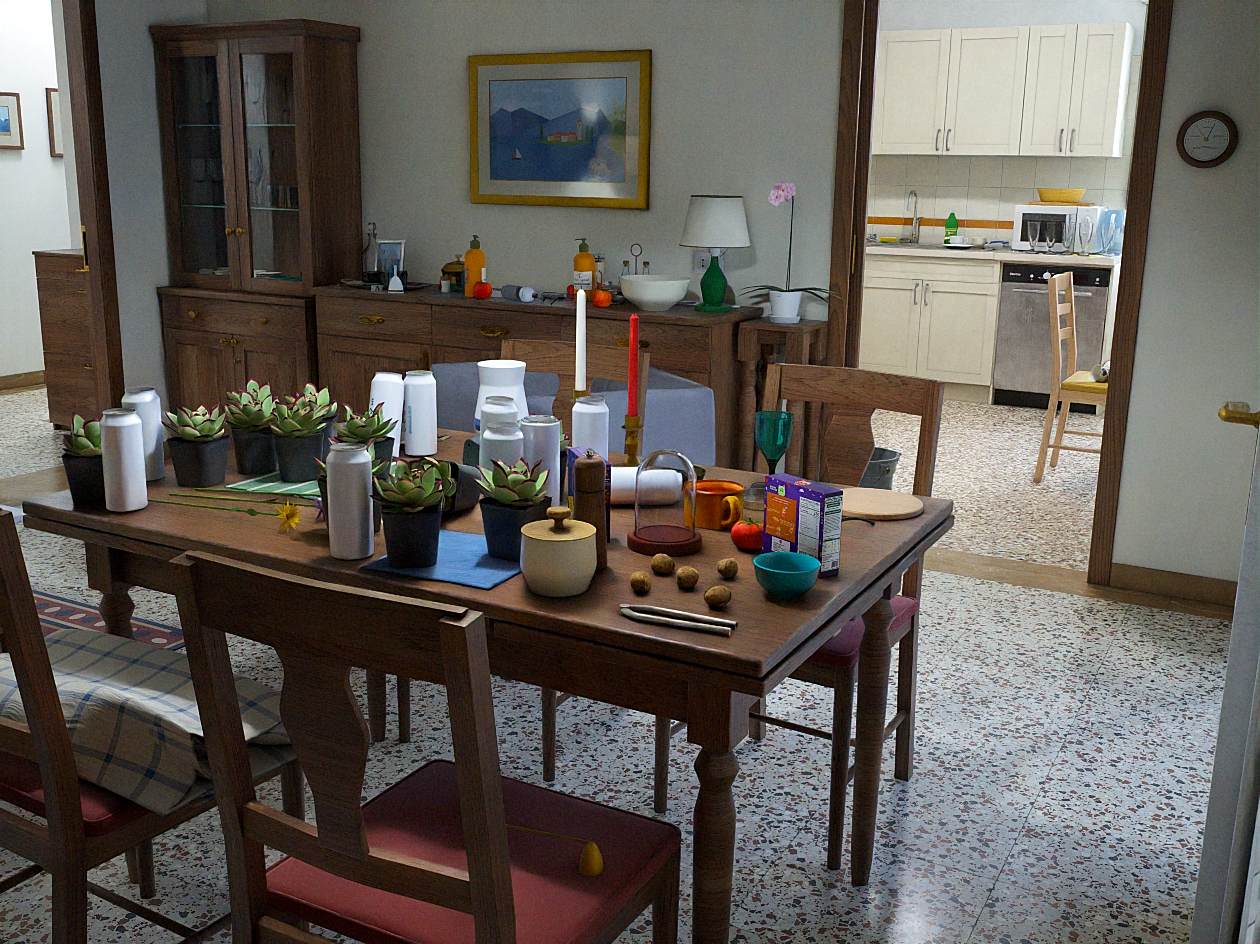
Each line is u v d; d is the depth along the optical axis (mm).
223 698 1446
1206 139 3746
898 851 2532
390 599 1252
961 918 2307
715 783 1675
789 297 4355
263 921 1543
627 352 3008
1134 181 3905
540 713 3143
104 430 2072
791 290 4414
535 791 1807
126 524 2051
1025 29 7127
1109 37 6932
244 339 5385
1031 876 2449
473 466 2355
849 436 2772
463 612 1227
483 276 4772
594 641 1646
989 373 7370
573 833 1700
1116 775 2868
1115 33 6906
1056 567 4380
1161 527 4078
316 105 5105
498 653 1832
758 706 2986
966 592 4104
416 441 2529
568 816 1741
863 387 2744
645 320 4339
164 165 5547
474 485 2147
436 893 1365
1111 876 2454
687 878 2423
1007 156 7627
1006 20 7484
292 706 1357
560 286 5018
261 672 3367
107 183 5291
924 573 4292
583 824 1723
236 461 2378
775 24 4379
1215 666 3517
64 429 6337
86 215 5303
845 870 2460
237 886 1530
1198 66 3768
